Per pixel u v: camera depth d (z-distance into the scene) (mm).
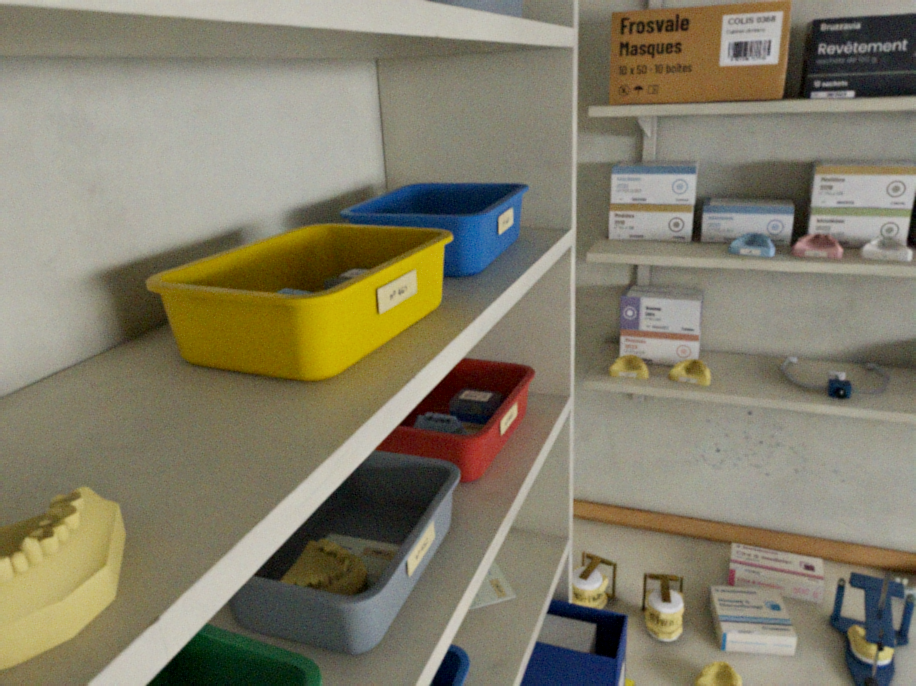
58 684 210
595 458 1750
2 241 405
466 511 635
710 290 1517
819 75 1149
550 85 736
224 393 403
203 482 313
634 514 1749
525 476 685
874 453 1515
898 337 1422
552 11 711
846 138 1336
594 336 1643
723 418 1603
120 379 429
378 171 819
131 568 259
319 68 689
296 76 655
